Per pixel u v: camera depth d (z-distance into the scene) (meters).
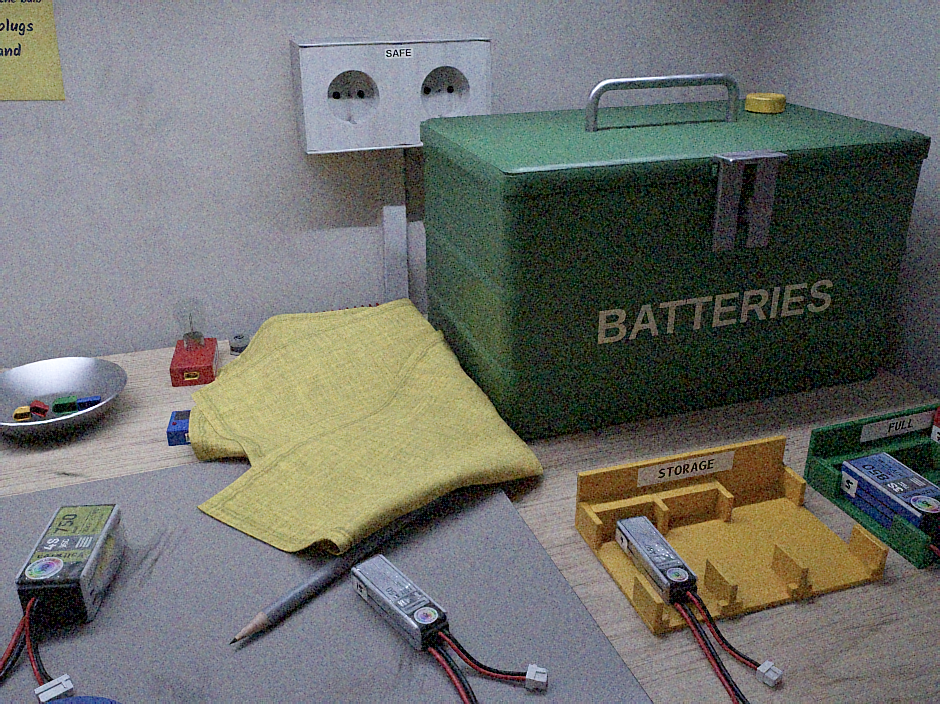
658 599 0.394
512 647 0.375
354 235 0.735
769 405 0.604
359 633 0.383
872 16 0.661
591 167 0.495
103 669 0.364
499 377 0.540
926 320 0.652
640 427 0.576
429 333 0.627
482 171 0.514
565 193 0.497
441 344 0.619
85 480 0.520
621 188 0.507
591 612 0.414
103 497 0.481
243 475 0.490
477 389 0.570
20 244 0.653
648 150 0.526
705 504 0.478
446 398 0.562
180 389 0.630
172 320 0.713
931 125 0.623
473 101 0.677
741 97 0.804
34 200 0.644
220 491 0.479
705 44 0.771
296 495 0.477
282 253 0.721
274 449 0.511
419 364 0.601
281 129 0.682
